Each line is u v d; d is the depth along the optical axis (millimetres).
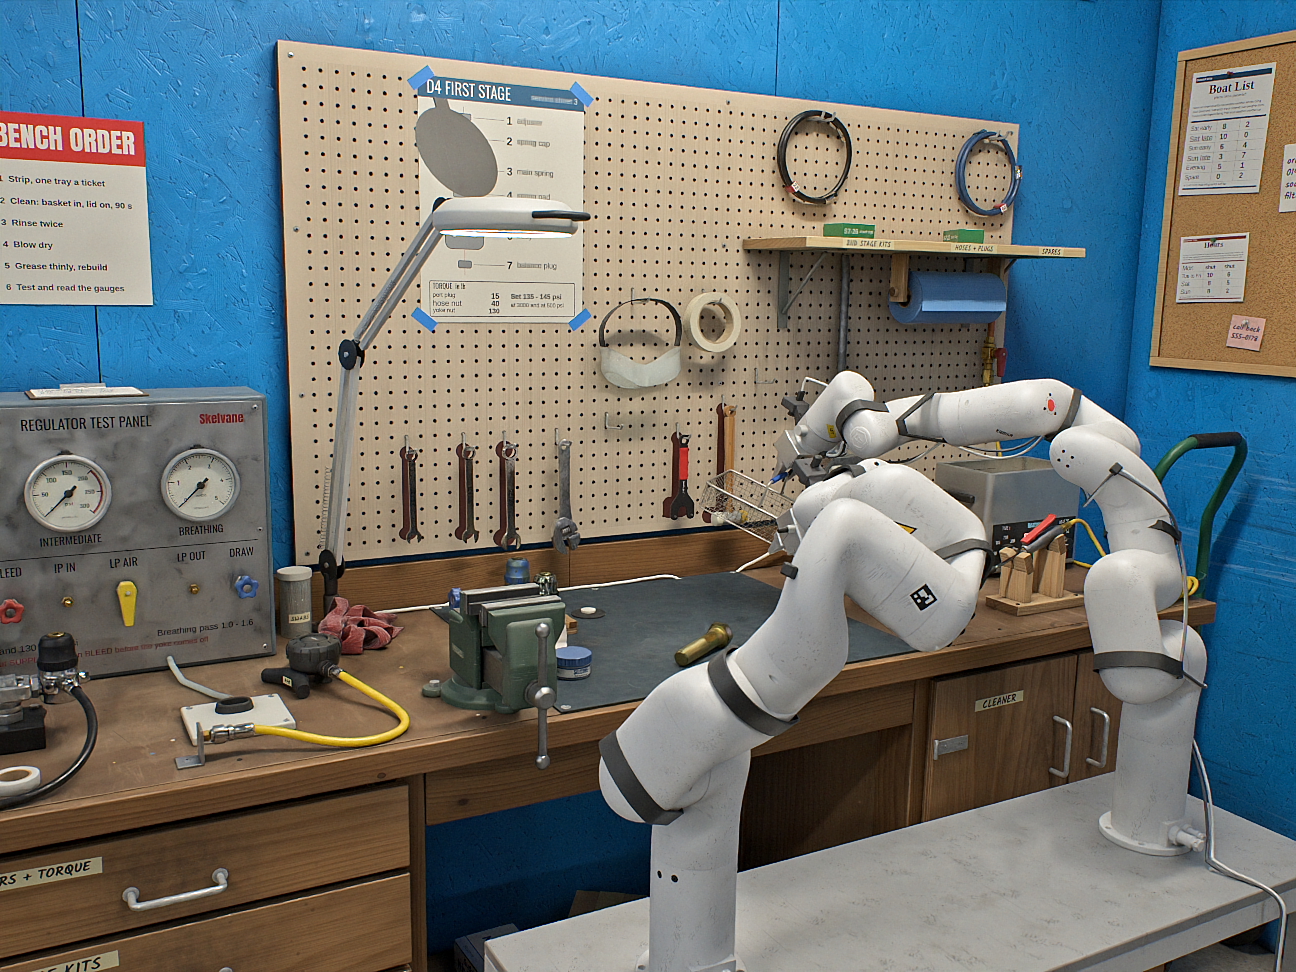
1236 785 2669
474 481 2043
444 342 1976
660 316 2169
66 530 1572
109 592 1634
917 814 1925
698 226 2177
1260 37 2481
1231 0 2550
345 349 1779
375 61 1846
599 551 2189
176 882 1332
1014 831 1652
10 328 1685
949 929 1396
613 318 2122
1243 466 2600
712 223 2191
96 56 1682
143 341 1773
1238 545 2624
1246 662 2626
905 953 1343
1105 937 1384
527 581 2003
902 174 2388
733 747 1095
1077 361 2763
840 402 1879
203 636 1706
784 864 1546
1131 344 2839
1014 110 2542
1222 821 1696
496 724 1509
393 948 1478
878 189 2365
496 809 1541
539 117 1991
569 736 1542
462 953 2076
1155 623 1502
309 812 1395
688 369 2217
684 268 2177
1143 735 1587
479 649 1558
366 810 1430
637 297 2139
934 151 2419
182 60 1737
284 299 1854
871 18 2322
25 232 1673
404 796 1452
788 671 1093
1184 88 2655
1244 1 2524
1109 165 2709
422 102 1891
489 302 2001
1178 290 2699
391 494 1974
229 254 1813
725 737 1082
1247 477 2593
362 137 1856
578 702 1586
